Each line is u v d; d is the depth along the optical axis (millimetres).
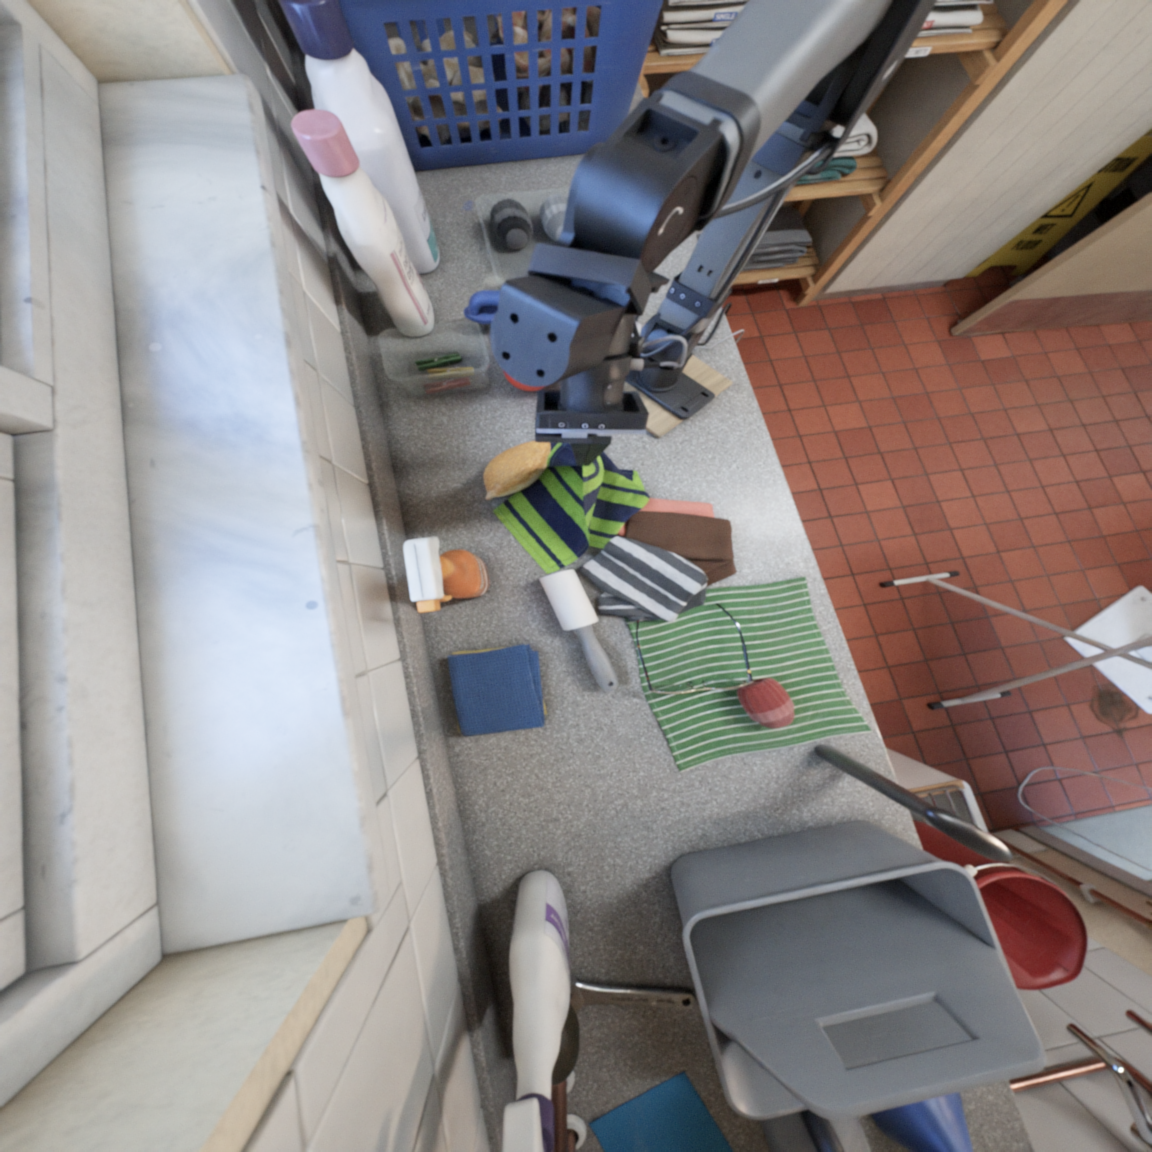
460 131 684
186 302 379
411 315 590
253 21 531
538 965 384
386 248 482
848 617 1500
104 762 279
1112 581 1561
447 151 672
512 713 512
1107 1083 735
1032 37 903
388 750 403
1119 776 1430
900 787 435
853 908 485
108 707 290
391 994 314
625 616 571
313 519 347
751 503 610
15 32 353
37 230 324
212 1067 207
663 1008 488
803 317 1730
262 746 312
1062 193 1337
